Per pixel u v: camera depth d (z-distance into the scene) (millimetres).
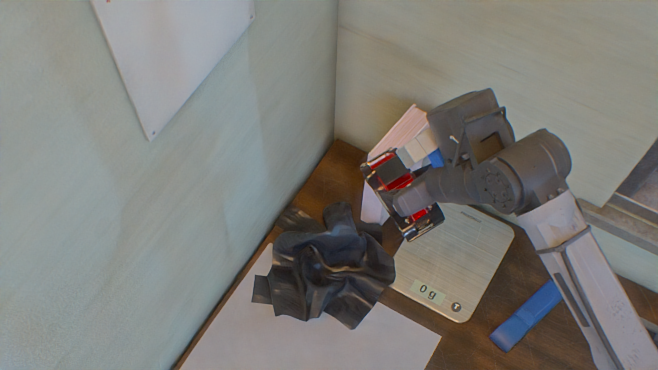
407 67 996
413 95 1041
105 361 860
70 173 601
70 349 762
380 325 1101
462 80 954
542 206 593
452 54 923
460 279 1113
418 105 1055
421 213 816
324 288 1070
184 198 831
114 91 599
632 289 1115
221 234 1001
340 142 1256
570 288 607
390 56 996
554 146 593
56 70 521
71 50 525
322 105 1120
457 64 934
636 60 771
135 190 716
